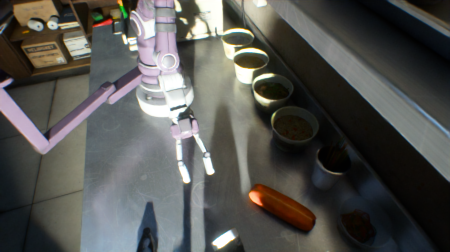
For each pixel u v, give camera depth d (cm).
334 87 60.4
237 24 111.7
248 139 69.9
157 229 54.2
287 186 60.3
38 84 222.9
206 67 92.3
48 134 53.6
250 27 98.1
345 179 61.2
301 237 52.6
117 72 91.2
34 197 151.9
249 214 56.0
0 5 34.5
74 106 203.5
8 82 40.6
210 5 95.3
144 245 52.1
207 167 52.3
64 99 209.3
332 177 53.8
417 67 13.9
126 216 56.2
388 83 13.2
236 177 62.1
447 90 12.6
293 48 74.1
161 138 70.7
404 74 13.5
